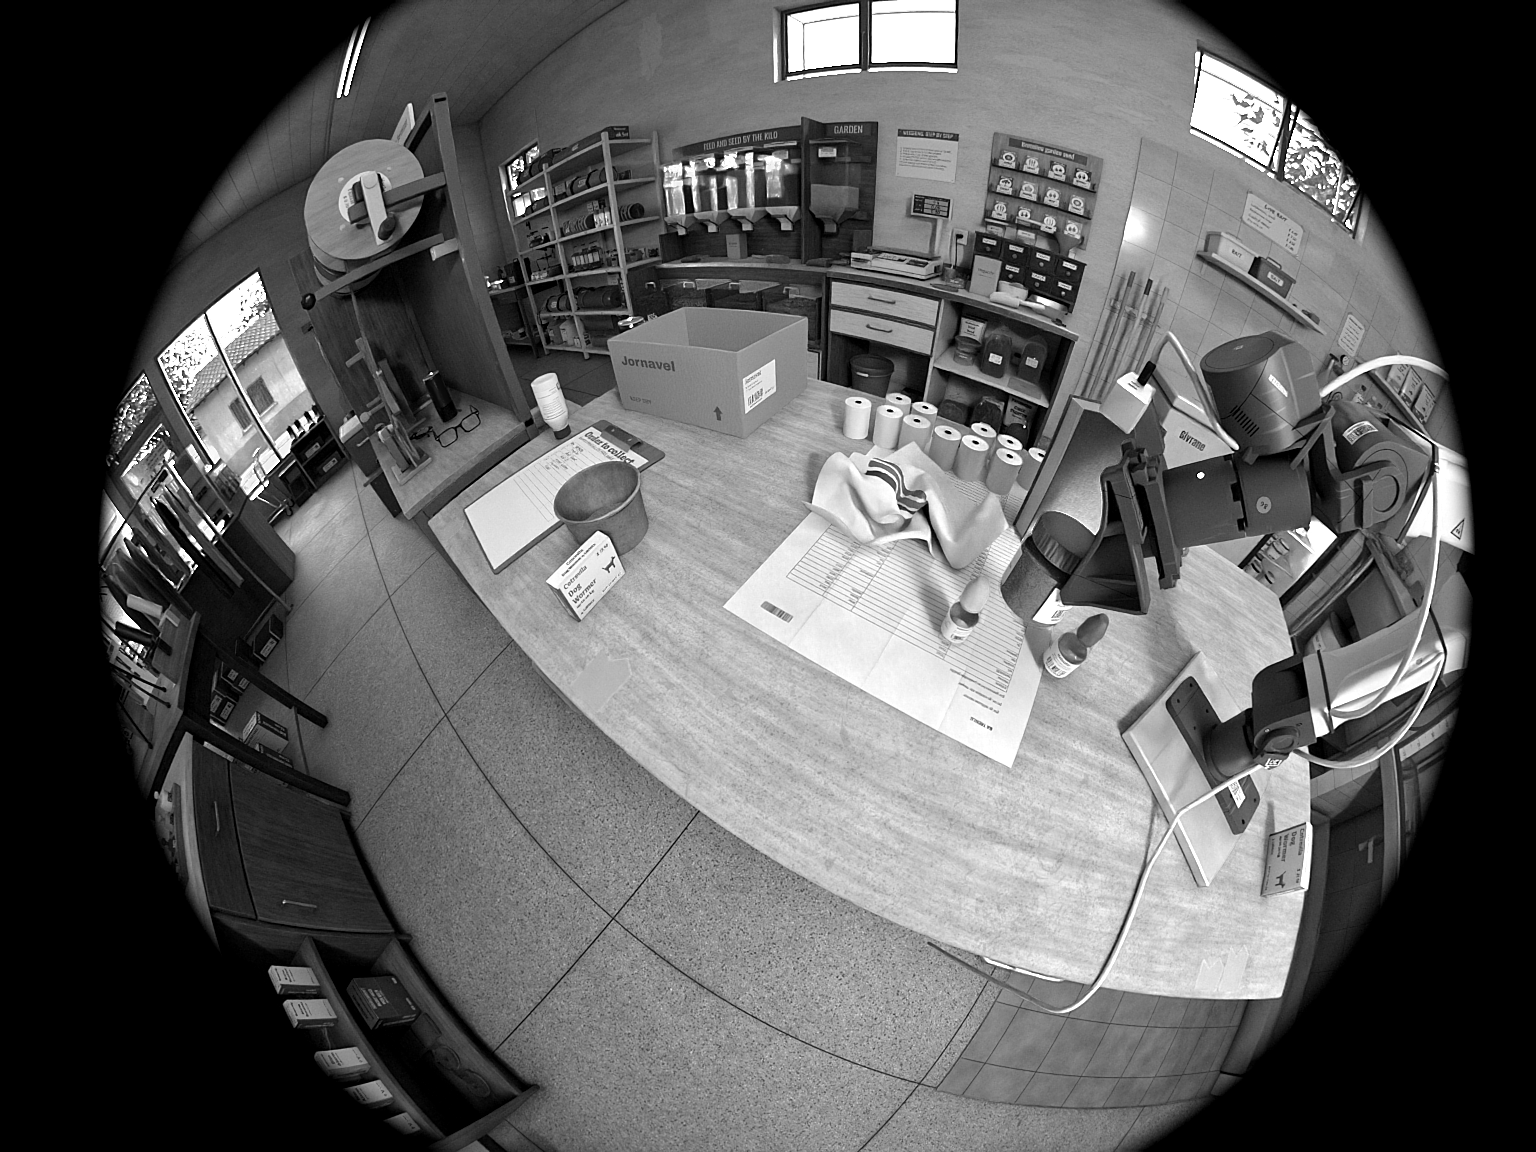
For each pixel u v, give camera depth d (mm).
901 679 362
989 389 2097
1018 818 266
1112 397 173
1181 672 325
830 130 1366
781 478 557
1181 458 1147
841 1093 407
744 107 1416
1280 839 144
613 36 1021
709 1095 398
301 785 575
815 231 1861
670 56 1166
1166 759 258
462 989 476
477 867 778
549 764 1045
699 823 966
